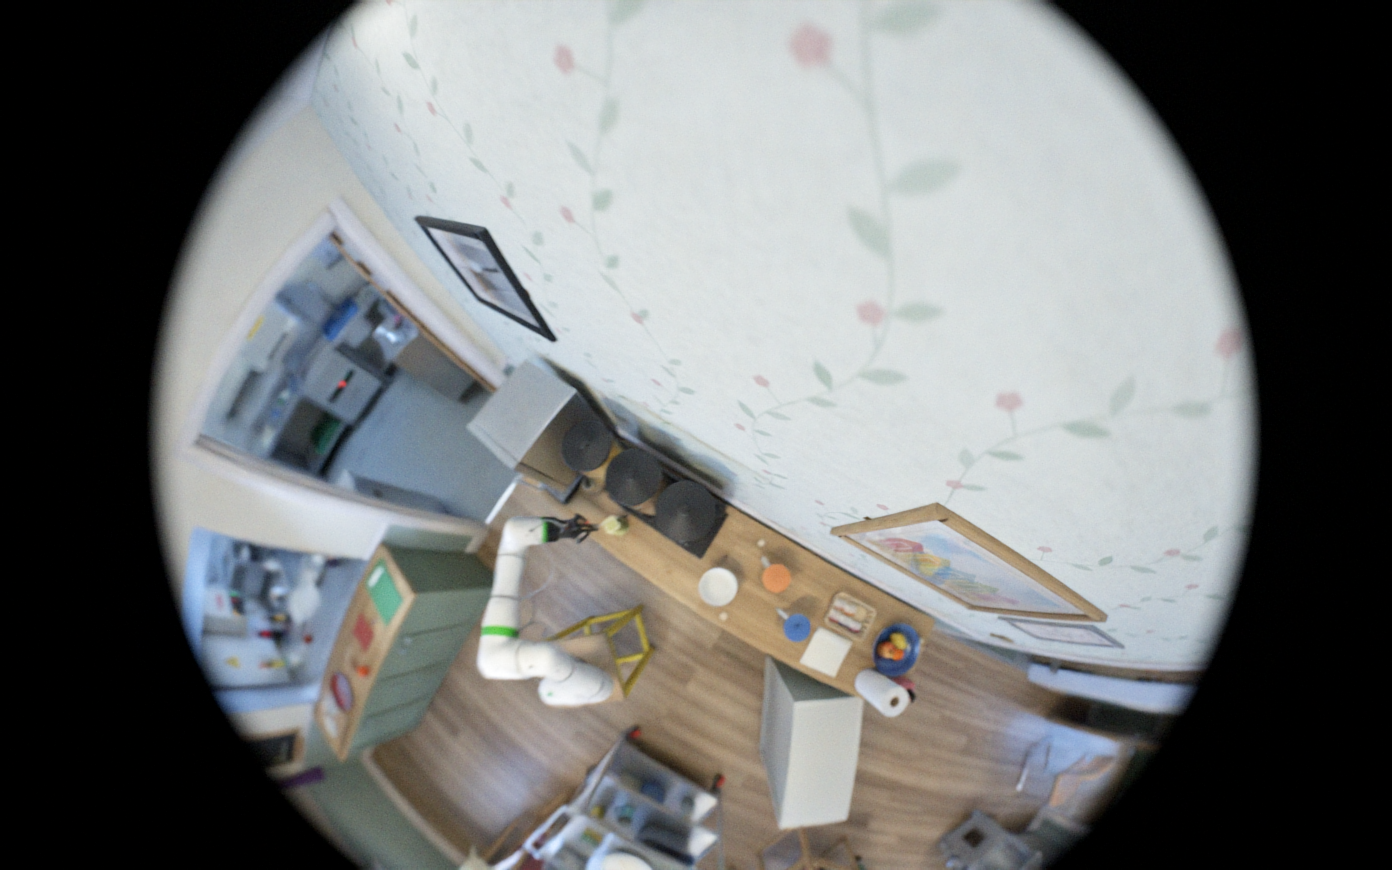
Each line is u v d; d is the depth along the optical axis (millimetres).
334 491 905
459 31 99
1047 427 182
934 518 393
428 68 139
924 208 134
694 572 1219
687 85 133
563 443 799
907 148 111
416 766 1206
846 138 125
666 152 188
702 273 292
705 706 1632
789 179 167
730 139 159
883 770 1327
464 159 279
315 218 429
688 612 1888
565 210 302
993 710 1377
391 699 1057
